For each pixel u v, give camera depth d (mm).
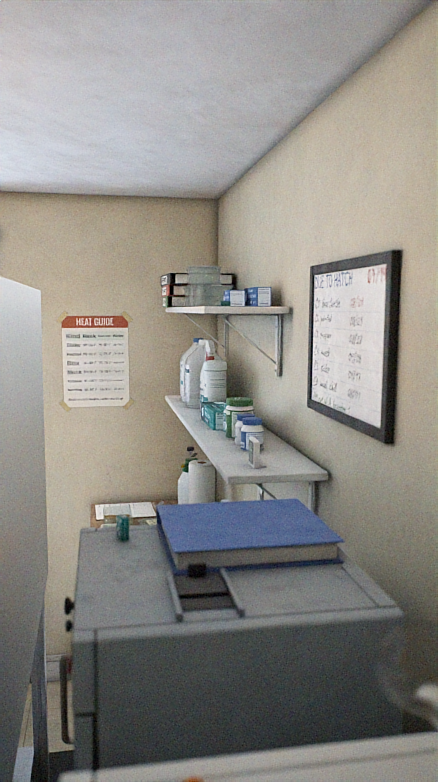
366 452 1397
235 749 923
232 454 1797
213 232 3082
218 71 1423
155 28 1207
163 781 608
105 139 1998
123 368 3085
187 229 3059
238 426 1908
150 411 3134
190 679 898
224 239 2922
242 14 1148
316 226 1691
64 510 3121
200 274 2633
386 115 1273
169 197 3026
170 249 3057
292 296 1912
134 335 3077
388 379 1246
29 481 1714
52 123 1829
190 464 2730
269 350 2181
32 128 1880
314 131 1694
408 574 1214
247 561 1112
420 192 1145
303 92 1558
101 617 929
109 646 872
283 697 926
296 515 1266
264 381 2254
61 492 3108
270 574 1083
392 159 1251
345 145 1485
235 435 1925
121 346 3070
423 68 1127
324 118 1619
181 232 3056
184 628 898
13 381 1415
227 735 918
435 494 1111
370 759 642
